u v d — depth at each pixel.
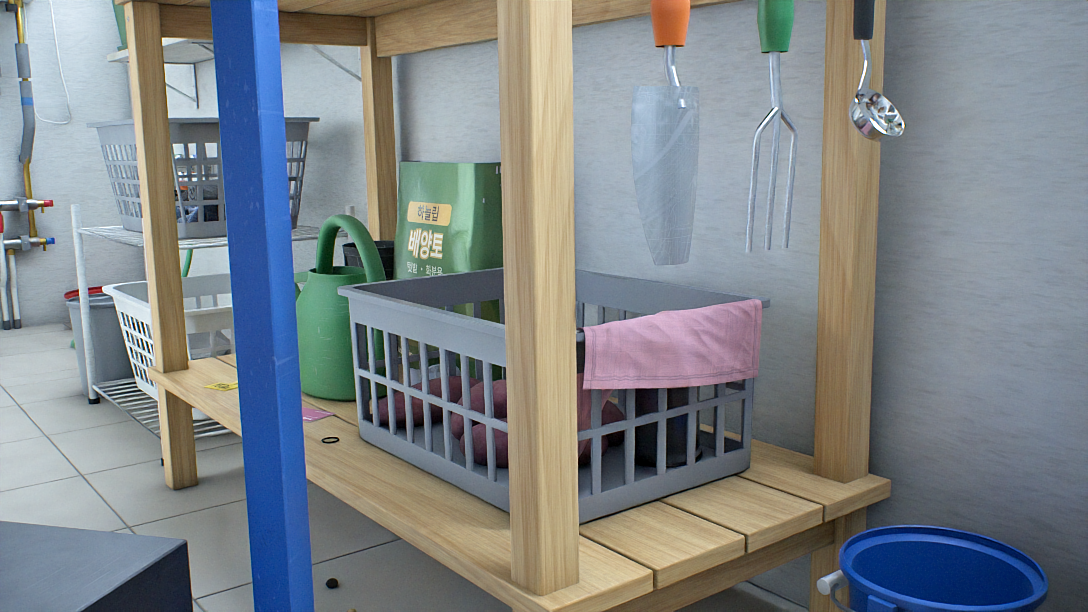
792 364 1.149
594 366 0.882
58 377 2.418
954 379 0.986
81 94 3.125
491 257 1.398
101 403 2.166
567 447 0.782
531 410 0.763
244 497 1.575
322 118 2.077
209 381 1.516
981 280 0.952
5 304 3.048
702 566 0.865
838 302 1.002
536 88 0.721
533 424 0.763
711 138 1.209
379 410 1.188
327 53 2.023
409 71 1.769
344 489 1.046
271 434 0.796
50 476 1.692
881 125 0.895
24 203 2.988
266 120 0.760
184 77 2.754
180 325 1.585
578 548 0.803
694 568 0.859
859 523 1.047
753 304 1.012
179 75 2.787
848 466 1.022
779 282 1.150
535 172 0.729
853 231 0.979
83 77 3.123
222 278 2.262
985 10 0.918
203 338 2.088
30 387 2.323
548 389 0.762
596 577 0.817
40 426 1.997
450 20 1.534
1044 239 0.899
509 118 0.742
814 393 1.128
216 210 1.858
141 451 1.821
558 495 0.782
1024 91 0.898
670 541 0.886
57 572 0.725
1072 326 0.888
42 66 3.048
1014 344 0.933
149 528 1.455
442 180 1.443
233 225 0.773
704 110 1.213
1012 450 0.947
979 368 0.964
